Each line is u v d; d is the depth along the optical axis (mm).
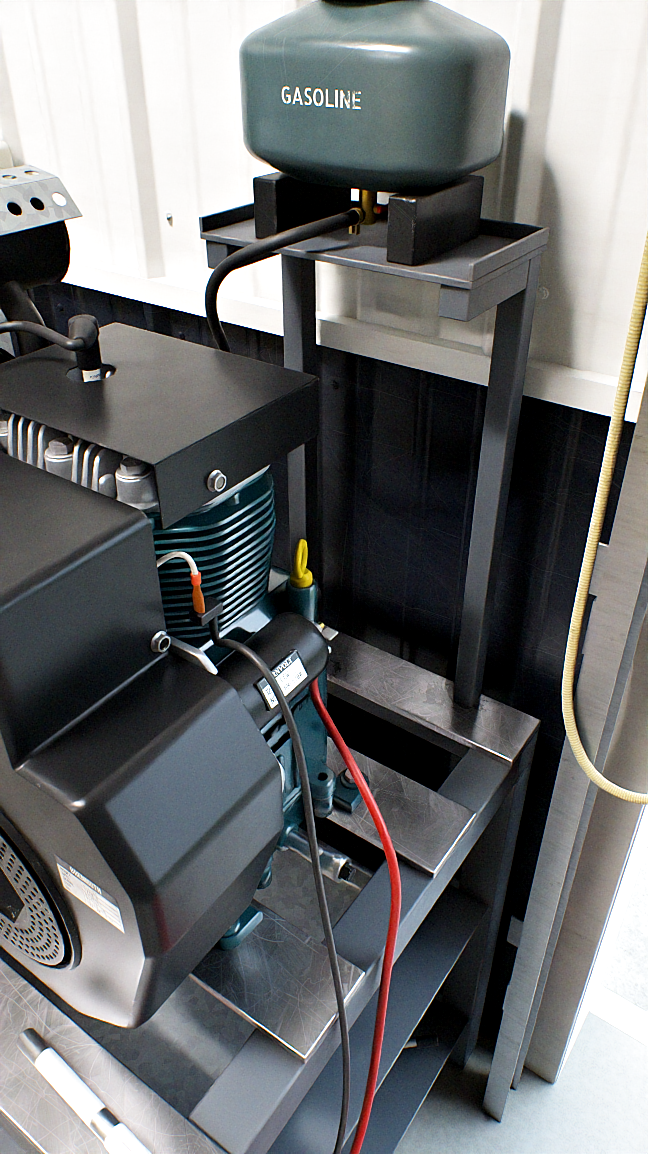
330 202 730
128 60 881
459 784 877
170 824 493
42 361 650
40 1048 635
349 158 606
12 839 538
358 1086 898
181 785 503
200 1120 618
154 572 529
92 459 563
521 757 919
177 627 631
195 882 512
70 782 476
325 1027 663
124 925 503
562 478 825
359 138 594
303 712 743
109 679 528
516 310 701
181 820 498
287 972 700
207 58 839
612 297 719
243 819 536
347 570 1069
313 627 637
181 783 503
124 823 474
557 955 1141
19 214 665
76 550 476
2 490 531
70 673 497
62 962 622
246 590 656
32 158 1051
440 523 944
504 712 949
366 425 937
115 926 513
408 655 1072
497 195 734
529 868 1135
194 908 522
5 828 538
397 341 840
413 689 981
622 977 1441
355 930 742
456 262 639
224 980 694
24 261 674
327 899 1078
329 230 656
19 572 457
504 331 716
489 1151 1226
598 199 686
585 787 835
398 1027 948
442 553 963
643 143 650
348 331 869
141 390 602
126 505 516
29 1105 617
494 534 824
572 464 814
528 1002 1067
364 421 935
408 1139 1239
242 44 630
